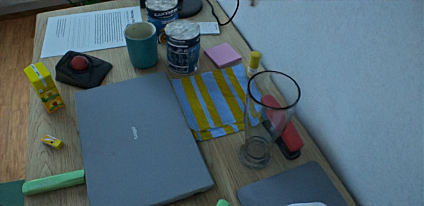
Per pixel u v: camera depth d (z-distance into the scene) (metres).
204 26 0.902
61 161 0.583
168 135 0.609
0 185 0.843
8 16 2.172
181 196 0.532
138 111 0.648
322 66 0.580
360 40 0.469
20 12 2.185
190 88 0.727
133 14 0.941
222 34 0.888
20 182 0.853
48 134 0.624
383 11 0.413
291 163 0.603
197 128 0.643
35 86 0.595
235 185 0.566
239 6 0.885
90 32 0.869
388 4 0.402
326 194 0.555
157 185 0.535
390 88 0.434
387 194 0.486
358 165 0.542
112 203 0.508
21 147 1.450
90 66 0.734
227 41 0.866
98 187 0.526
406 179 0.441
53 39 0.842
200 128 0.647
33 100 0.687
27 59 1.896
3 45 1.986
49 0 2.214
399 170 0.451
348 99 0.530
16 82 1.752
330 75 0.563
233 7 0.930
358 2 0.453
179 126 0.626
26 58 1.902
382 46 0.430
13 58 1.898
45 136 0.606
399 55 0.405
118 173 0.547
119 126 0.619
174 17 0.799
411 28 0.377
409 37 0.384
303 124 0.699
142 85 0.701
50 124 0.642
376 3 0.421
